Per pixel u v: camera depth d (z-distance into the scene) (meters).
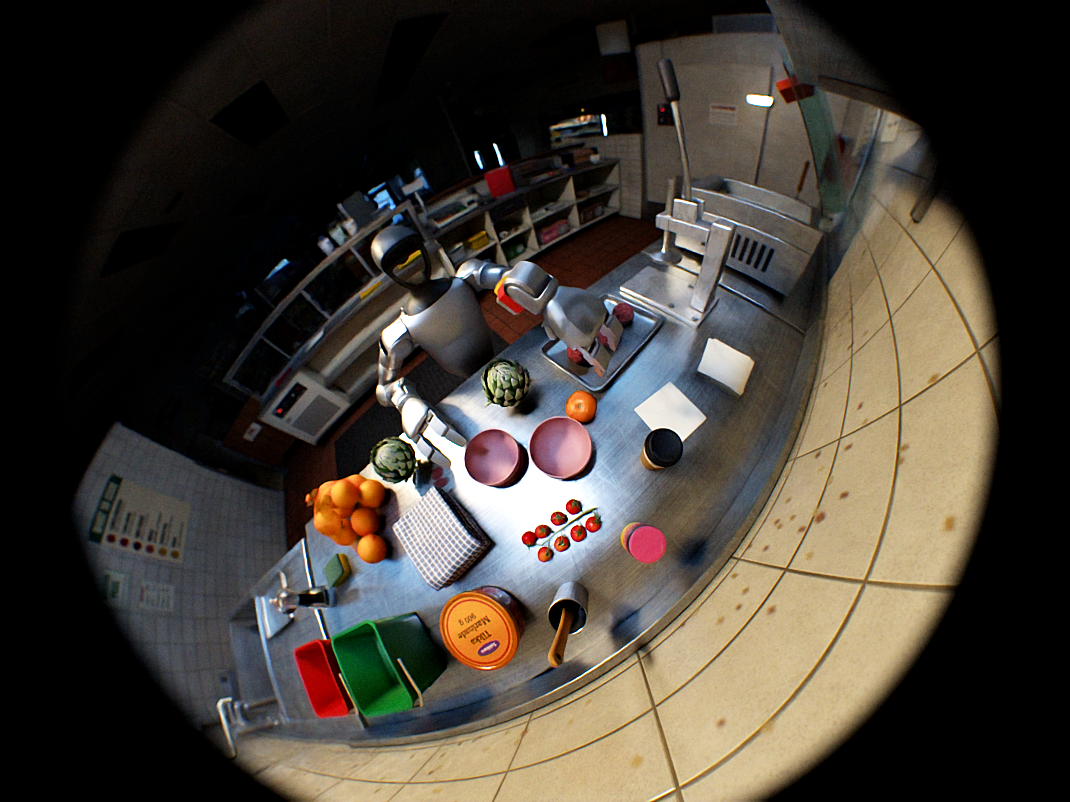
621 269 0.724
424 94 2.081
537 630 0.281
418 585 0.368
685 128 1.269
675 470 0.370
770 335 0.429
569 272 2.316
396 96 1.713
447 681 0.236
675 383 0.459
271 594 0.381
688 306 0.540
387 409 1.973
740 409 0.378
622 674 0.153
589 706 0.124
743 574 0.161
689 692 0.075
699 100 0.919
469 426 0.553
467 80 2.121
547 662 0.242
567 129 3.452
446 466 0.417
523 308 0.334
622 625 0.246
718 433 0.373
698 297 0.494
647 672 0.133
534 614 0.300
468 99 3.194
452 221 1.856
